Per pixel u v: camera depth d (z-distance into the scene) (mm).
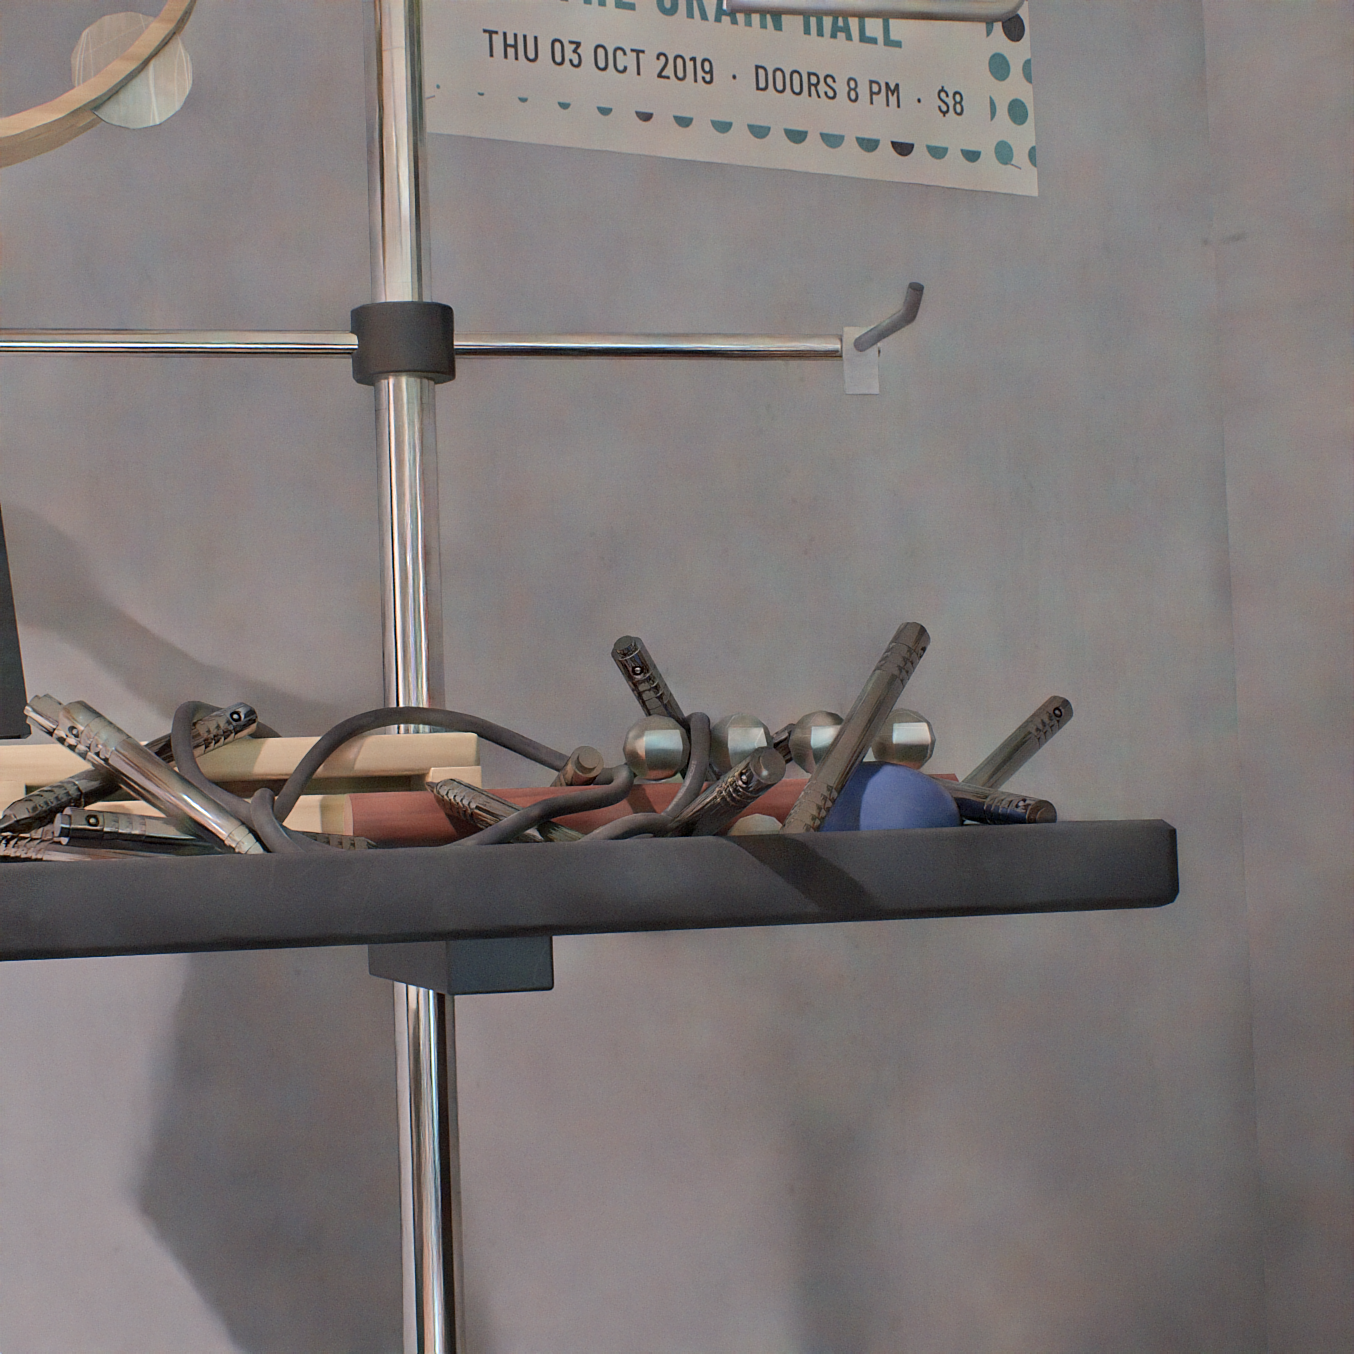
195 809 981
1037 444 1716
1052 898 987
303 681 1430
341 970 1431
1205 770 1775
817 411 1624
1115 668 1738
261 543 1423
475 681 1486
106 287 1386
